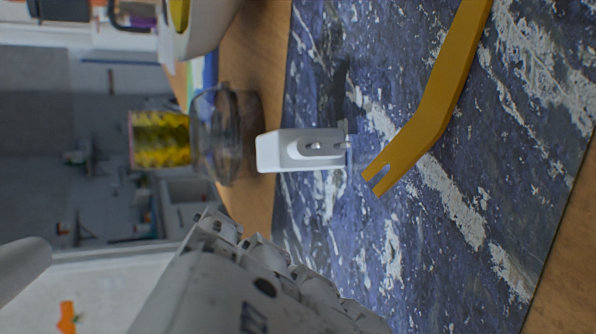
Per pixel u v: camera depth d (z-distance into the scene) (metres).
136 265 2.261
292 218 0.413
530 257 0.170
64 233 3.270
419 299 0.236
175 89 1.277
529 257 0.171
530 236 0.170
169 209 2.789
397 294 0.255
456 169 0.206
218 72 0.701
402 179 0.246
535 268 0.168
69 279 2.168
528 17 0.167
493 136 0.184
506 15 0.176
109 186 4.017
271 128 0.464
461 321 0.207
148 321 0.075
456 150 0.205
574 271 0.155
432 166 0.221
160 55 1.511
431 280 0.226
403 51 0.240
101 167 4.575
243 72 0.561
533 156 0.167
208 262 0.095
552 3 0.158
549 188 0.161
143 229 3.342
